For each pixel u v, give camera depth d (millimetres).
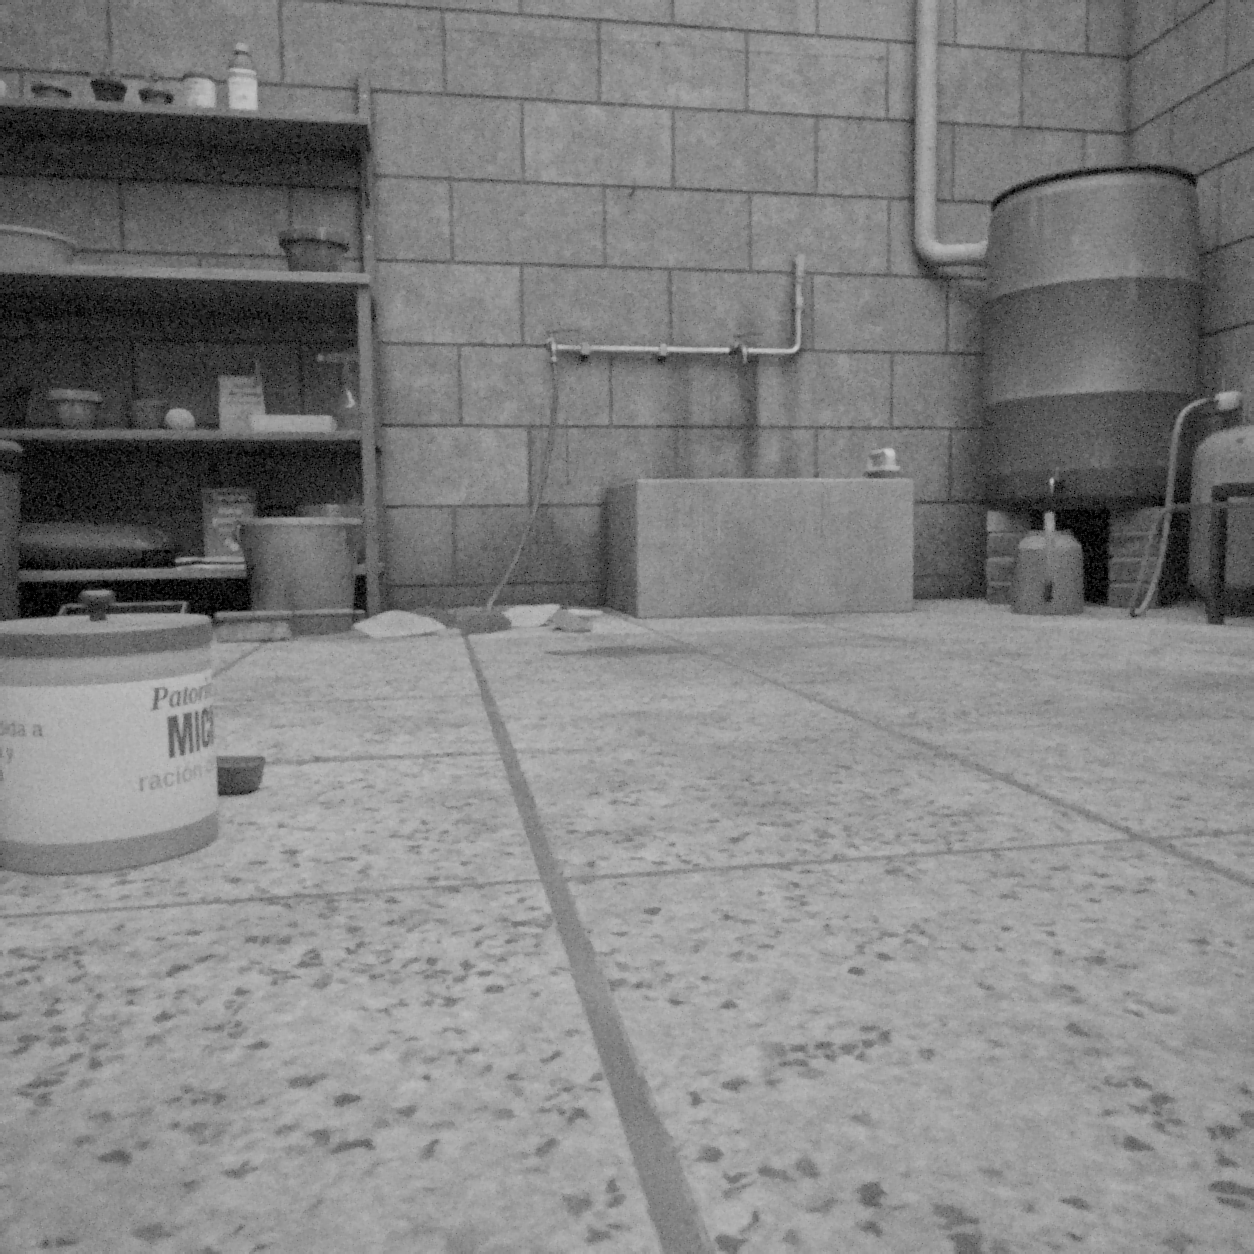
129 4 2801
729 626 2447
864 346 3220
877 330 3223
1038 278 2829
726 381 3154
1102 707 1282
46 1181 359
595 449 3102
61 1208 344
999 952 543
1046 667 1652
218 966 537
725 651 1932
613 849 728
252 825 802
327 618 2384
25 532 2558
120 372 2866
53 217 2808
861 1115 393
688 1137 380
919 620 2541
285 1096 412
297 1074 428
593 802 856
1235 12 2866
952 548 3320
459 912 609
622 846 735
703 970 526
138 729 697
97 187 2821
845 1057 436
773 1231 328
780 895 633
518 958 542
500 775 961
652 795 877
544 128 3008
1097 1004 481
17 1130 390
